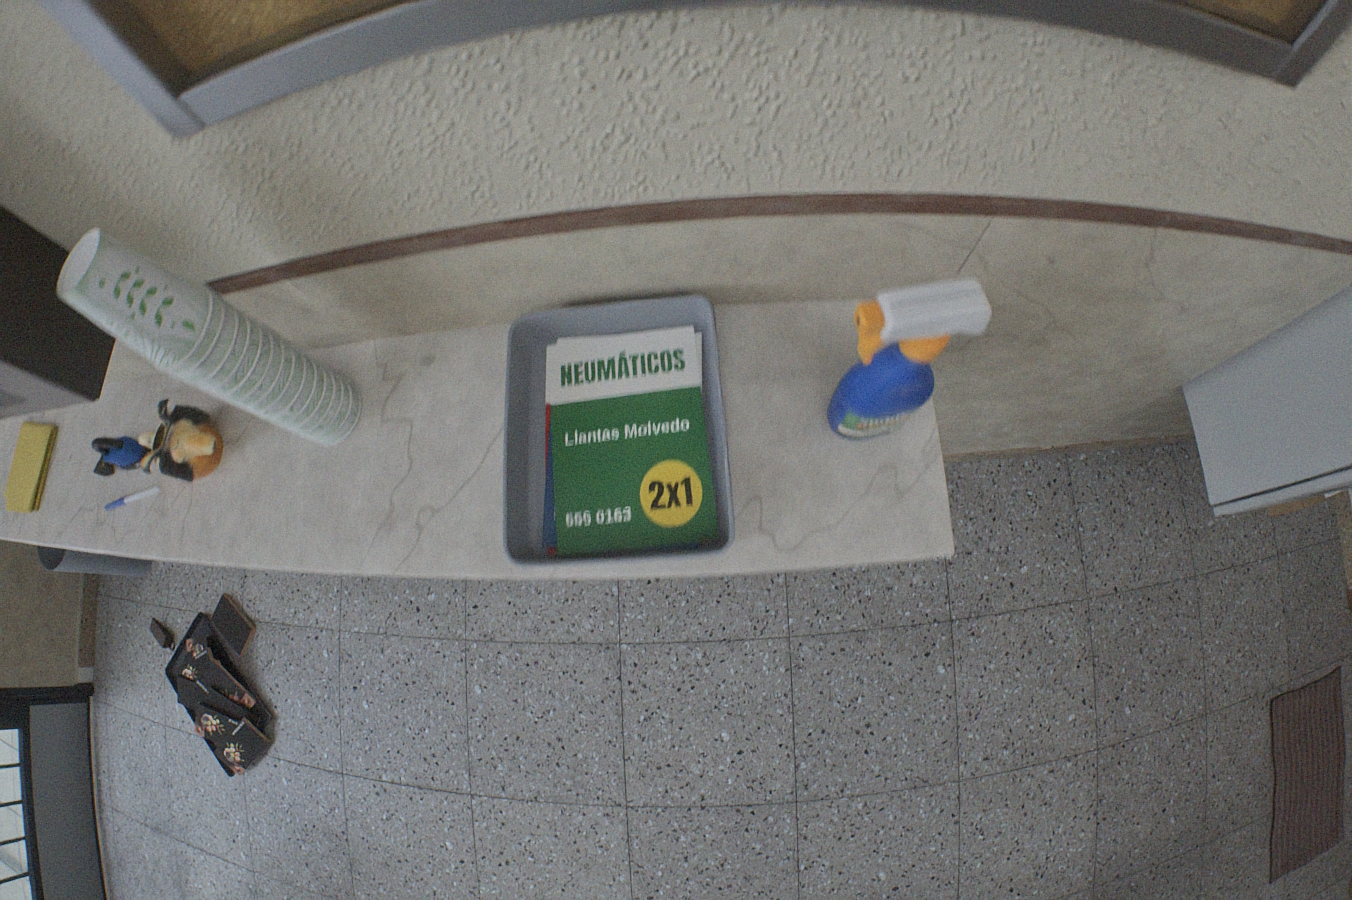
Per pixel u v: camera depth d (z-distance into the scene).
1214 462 0.760
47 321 0.311
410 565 0.504
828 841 1.083
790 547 0.490
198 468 0.523
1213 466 0.762
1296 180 0.312
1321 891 0.802
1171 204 0.377
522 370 0.531
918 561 1.265
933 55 0.273
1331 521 1.165
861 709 1.173
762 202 0.402
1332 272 0.432
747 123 0.333
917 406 0.441
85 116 0.216
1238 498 0.757
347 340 0.577
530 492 0.512
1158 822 0.994
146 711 1.221
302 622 1.299
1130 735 1.081
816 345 0.545
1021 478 1.304
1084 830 1.020
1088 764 1.073
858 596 1.252
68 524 0.543
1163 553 1.210
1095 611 1.188
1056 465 1.306
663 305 0.521
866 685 1.189
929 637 1.210
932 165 0.367
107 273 0.250
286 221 0.372
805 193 0.401
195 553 0.519
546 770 1.169
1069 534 1.251
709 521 0.491
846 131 0.339
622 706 1.209
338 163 0.326
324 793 1.154
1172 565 1.198
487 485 0.524
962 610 1.222
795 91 0.306
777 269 0.501
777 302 0.561
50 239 0.305
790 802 1.119
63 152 0.233
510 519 0.469
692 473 0.505
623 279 0.508
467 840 1.117
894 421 0.463
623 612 1.275
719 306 0.564
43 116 0.200
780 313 0.558
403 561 0.506
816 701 1.187
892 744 1.142
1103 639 1.164
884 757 1.134
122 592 1.346
